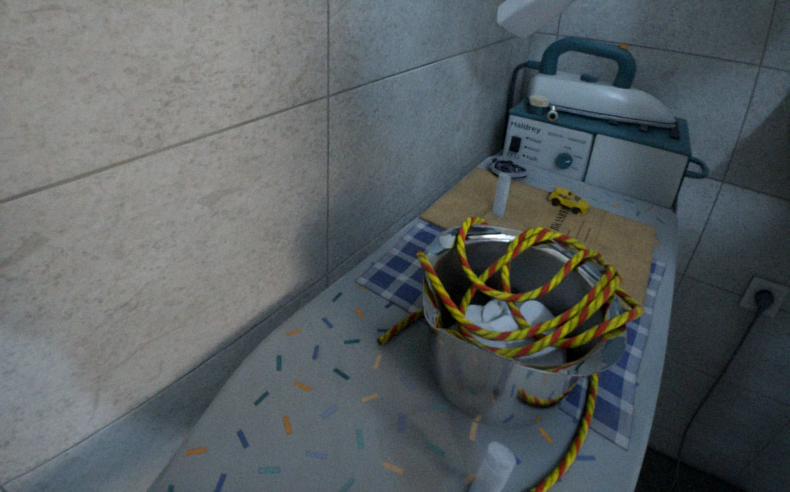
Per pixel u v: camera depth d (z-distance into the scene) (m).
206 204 0.338
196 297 0.352
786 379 0.617
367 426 0.294
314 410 0.307
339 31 0.413
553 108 0.718
